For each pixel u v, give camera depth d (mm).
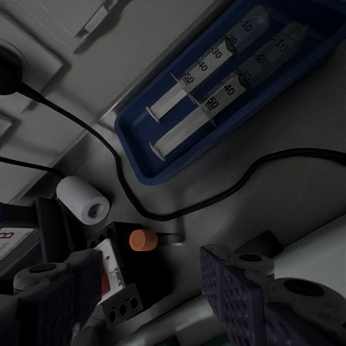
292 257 114
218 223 199
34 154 295
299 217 166
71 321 57
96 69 241
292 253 116
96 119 288
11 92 183
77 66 229
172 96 251
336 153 160
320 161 170
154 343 137
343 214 138
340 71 183
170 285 204
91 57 228
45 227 263
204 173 222
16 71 176
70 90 247
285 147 188
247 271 57
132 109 279
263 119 206
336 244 105
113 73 254
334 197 159
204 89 252
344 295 98
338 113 174
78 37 198
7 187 320
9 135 256
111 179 293
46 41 199
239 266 63
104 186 296
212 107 207
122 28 220
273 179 185
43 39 197
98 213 269
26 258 268
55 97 245
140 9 213
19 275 58
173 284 203
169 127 263
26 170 311
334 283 101
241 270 62
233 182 203
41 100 207
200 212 212
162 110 255
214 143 217
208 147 218
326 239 109
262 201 184
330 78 185
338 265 102
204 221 207
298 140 184
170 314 145
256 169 195
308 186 170
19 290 57
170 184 240
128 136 276
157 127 274
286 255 117
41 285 51
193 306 134
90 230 285
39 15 174
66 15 176
